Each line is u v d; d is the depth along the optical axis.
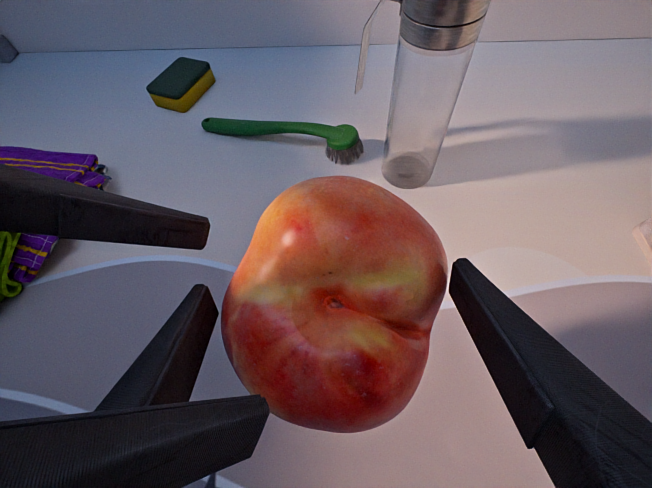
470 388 0.273
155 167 0.442
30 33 0.605
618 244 0.330
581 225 0.345
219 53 0.582
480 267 0.329
